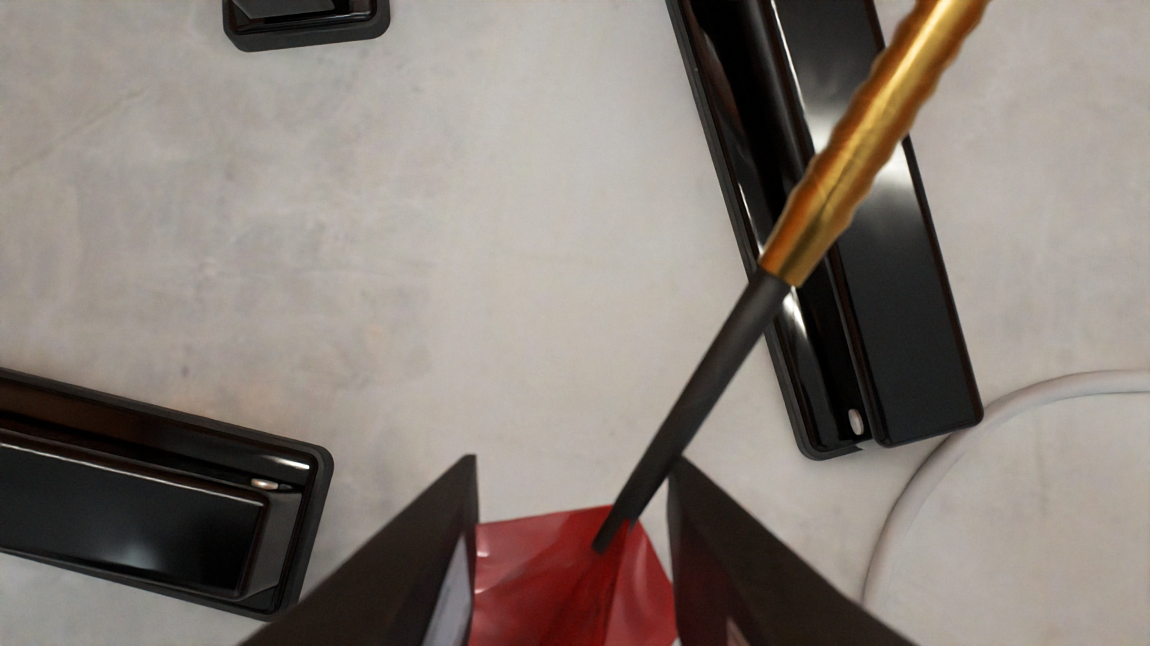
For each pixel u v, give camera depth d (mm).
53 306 296
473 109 299
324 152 299
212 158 301
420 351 289
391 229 295
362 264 294
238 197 299
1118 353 279
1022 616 270
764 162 282
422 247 294
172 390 291
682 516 109
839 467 279
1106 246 284
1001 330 282
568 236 292
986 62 294
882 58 108
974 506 275
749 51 259
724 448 281
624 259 290
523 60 301
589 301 289
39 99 306
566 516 123
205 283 295
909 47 106
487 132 298
